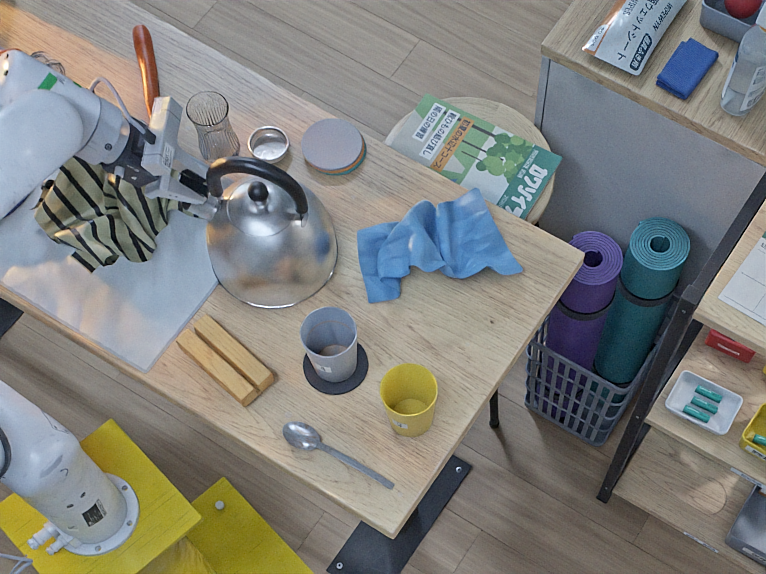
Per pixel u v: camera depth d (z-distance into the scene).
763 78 1.715
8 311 2.556
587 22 1.863
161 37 1.662
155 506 1.572
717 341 1.941
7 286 1.506
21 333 2.542
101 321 1.486
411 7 2.892
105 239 1.498
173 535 1.556
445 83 2.804
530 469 2.419
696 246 2.065
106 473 1.580
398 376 1.381
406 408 1.437
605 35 1.812
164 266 1.517
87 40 1.659
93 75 1.636
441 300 1.500
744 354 1.934
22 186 1.121
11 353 2.523
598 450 2.435
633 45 1.802
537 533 2.364
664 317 2.257
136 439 2.446
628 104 1.846
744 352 1.928
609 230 2.185
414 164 1.581
